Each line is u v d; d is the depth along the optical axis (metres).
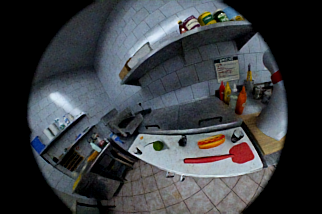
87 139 0.635
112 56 0.515
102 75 0.837
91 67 0.701
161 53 0.271
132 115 0.803
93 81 0.828
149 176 0.718
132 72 0.381
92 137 0.718
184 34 0.120
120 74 0.429
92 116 0.825
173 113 0.546
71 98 0.418
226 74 0.255
